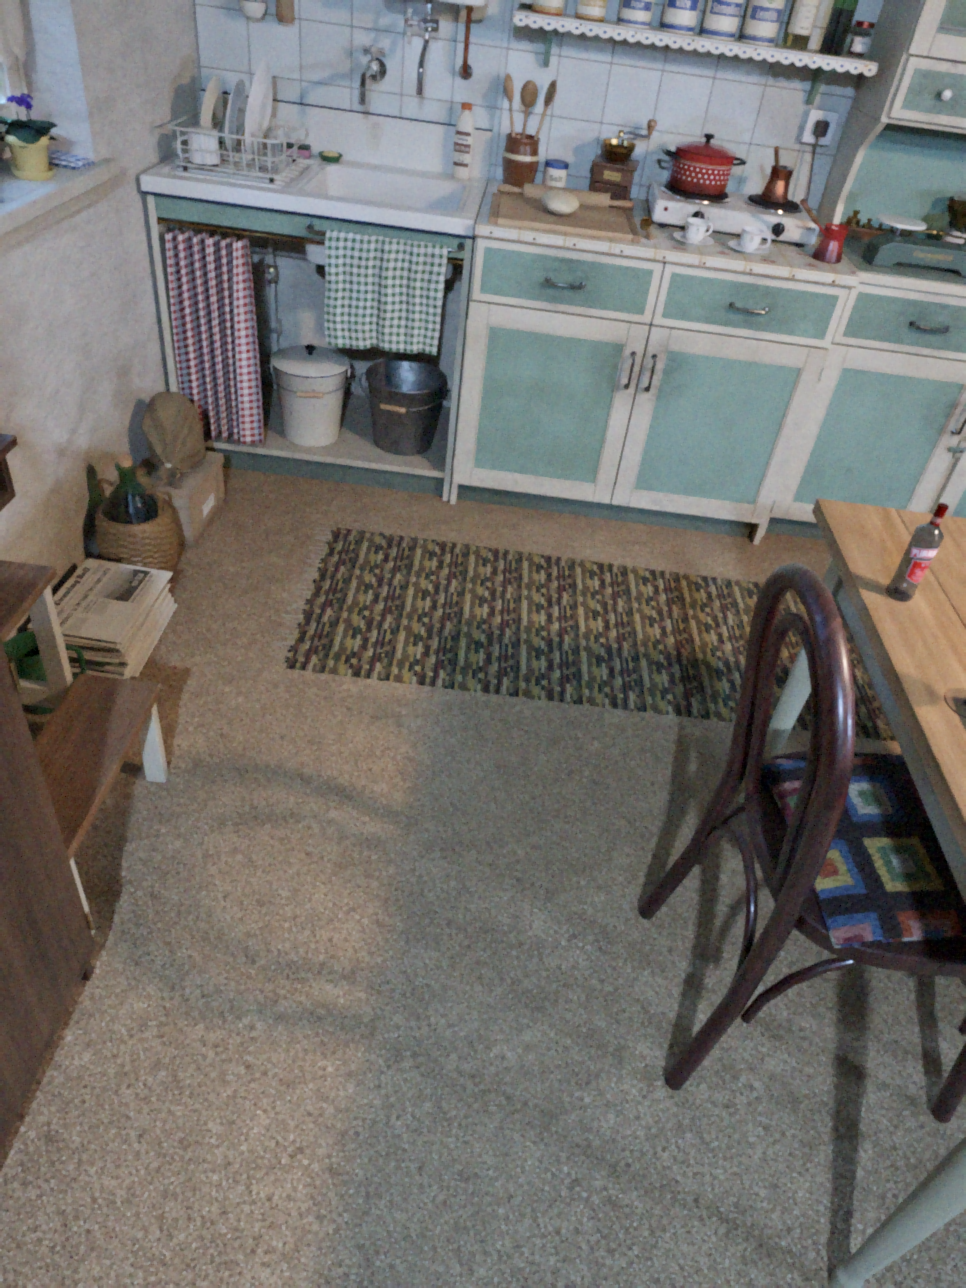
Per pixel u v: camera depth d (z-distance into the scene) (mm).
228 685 2071
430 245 2318
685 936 1678
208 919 1592
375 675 2150
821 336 2412
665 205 2426
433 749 1985
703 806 1943
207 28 2523
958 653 1207
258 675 2110
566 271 2349
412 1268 1214
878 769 1397
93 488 2292
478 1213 1275
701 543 2827
